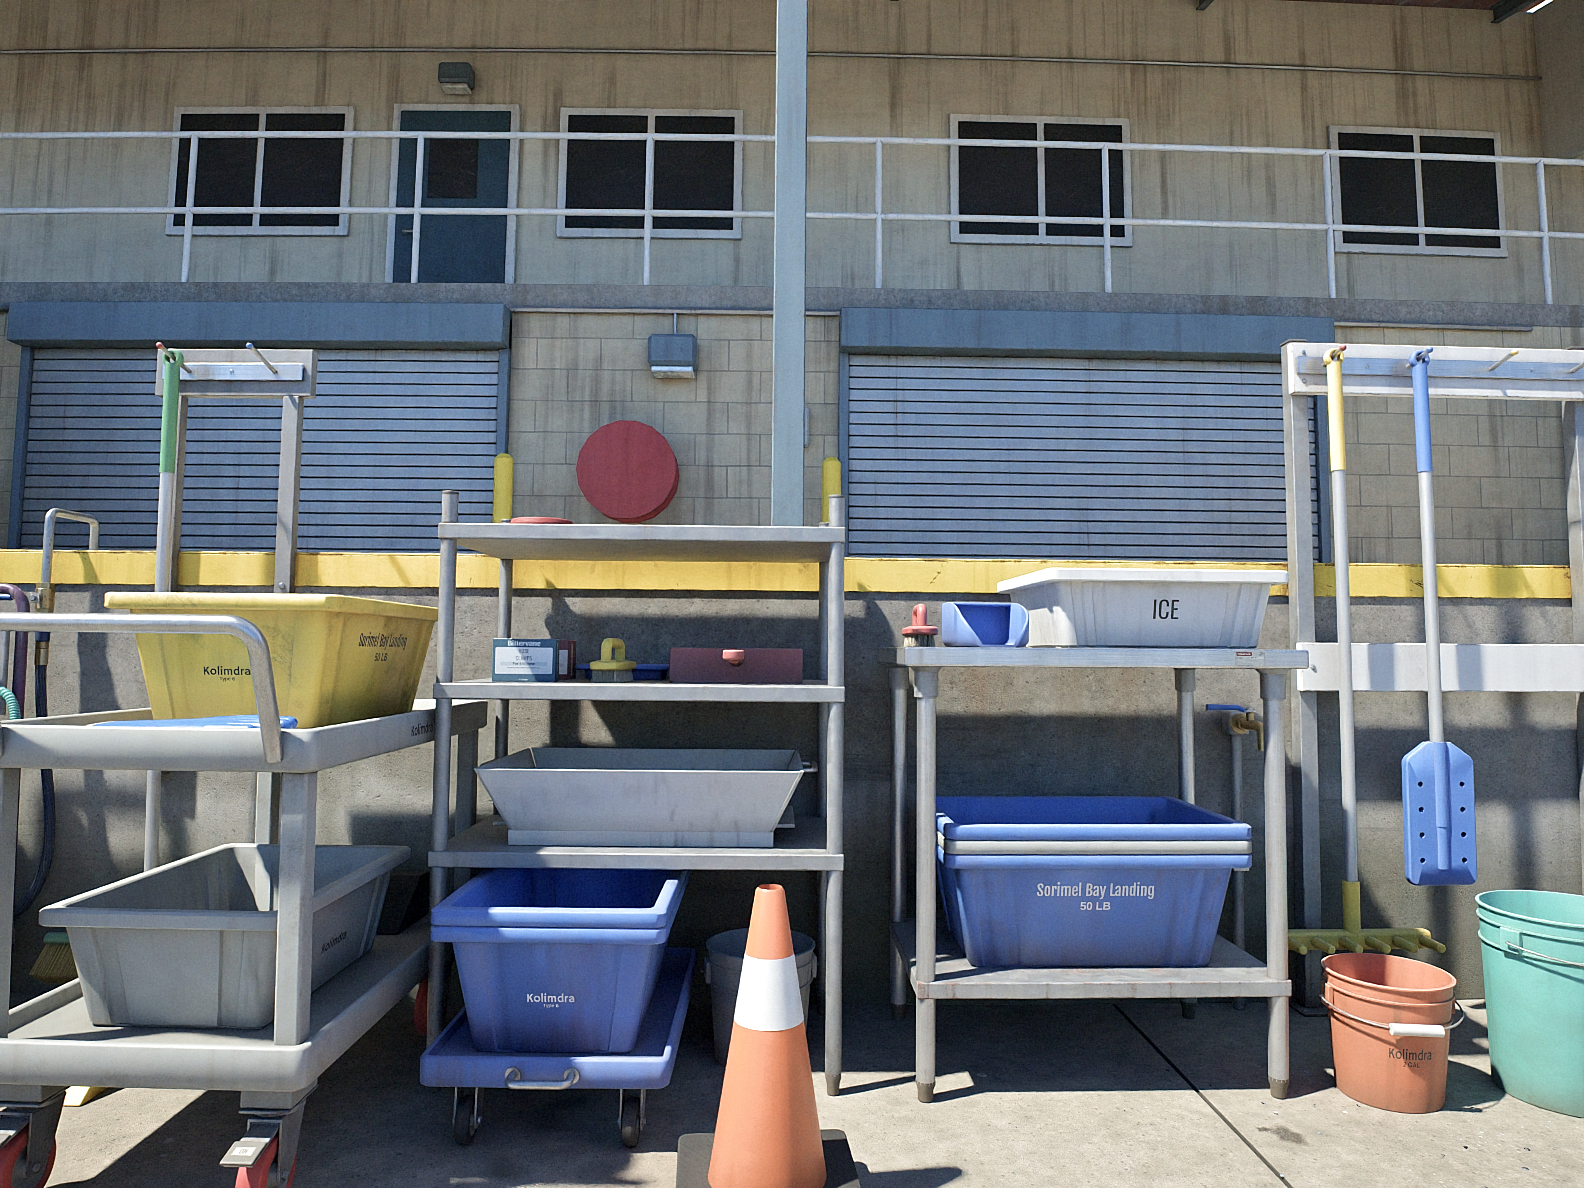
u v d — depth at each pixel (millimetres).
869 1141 1699
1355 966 2008
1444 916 2405
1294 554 2419
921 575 2438
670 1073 1662
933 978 1863
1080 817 2280
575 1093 1874
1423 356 2356
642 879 2229
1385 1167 1601
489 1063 1630
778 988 1449
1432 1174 1576
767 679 2111
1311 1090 1896
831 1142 1571
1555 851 2421
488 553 2228
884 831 2398
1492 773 2432
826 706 2344
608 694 1914
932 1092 1853
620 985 1691
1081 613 1958
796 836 2085
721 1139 1435
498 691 1911
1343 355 2363
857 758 2409
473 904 1806
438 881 1886
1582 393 2428
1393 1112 1798
